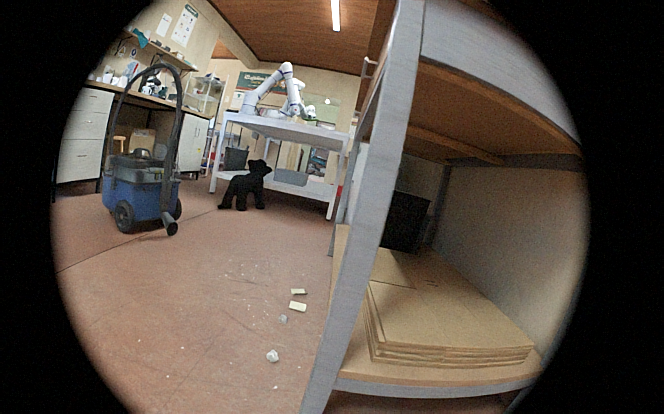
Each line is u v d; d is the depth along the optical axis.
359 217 0.343
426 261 0.950
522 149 0.633
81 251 0.785
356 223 0.345
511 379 0.380
